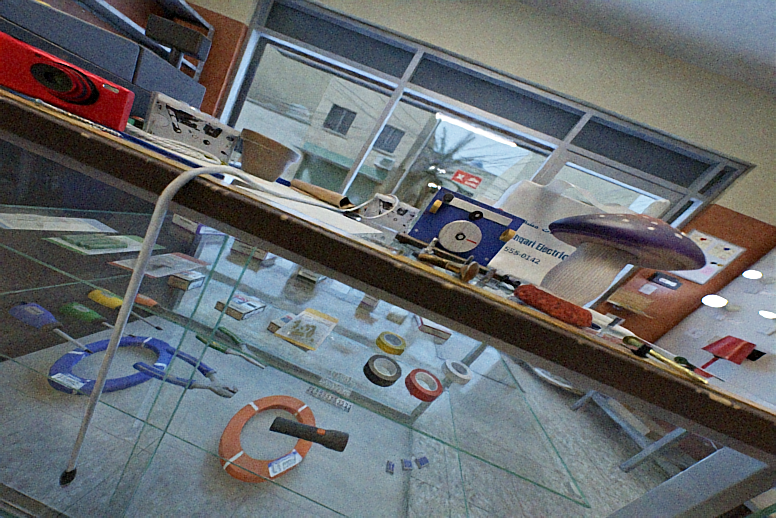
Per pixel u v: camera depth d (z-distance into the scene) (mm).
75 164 190
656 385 154
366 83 1860
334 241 161
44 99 220
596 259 198
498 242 368
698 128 1481
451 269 188
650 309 1781
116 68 444
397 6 1551
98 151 171
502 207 544
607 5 1299
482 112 1658
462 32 1535
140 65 468
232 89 1871
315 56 1836
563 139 1651
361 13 1589
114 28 1545
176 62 544
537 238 564
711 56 1337
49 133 173
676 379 152
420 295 162
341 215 379
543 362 173
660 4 1208
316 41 1797
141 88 491
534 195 526
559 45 1480
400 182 9367
